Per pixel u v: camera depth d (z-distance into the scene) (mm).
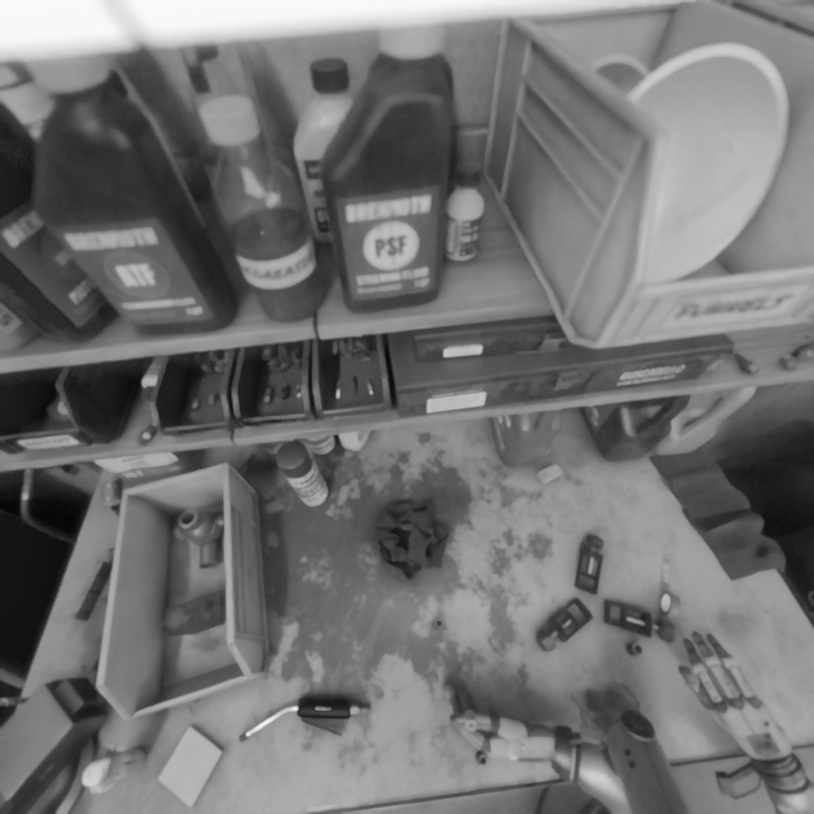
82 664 765
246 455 1015
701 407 890
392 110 269
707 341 536
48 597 1167
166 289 357
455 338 499
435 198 323
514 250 467
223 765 670
